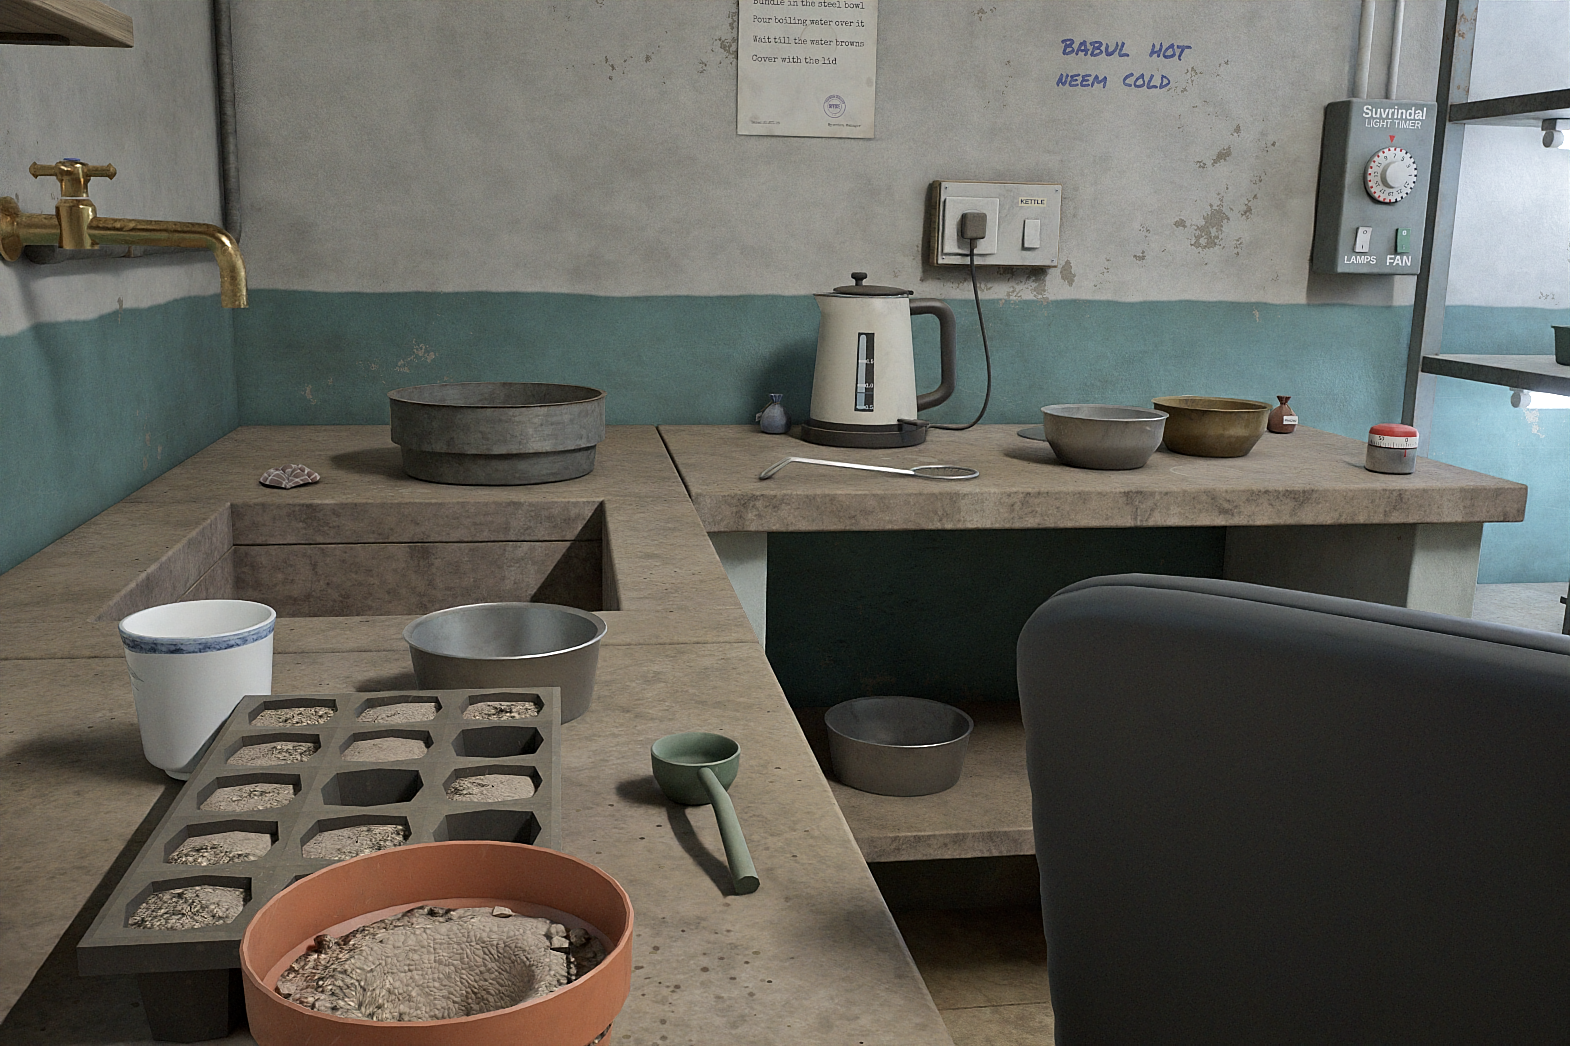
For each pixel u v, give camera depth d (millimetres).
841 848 691
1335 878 525
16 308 1239
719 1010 545
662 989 559
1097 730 563
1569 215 2348
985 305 2230
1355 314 2328
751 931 607
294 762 664
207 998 510
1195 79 2205
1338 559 2024
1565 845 463
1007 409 2272
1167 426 1974
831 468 1810
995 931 2369
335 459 1806
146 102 1639
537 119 2070
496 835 608
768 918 619
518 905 456
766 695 918
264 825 591
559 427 1641
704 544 1357
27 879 640
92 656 976
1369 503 1762
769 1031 531
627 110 2087
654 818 722
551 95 2066
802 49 2103
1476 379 2174
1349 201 2204
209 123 1937
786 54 2101
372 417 2124
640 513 1499
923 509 1676
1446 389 2381
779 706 897
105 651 982
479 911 449
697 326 2169
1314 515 1754
